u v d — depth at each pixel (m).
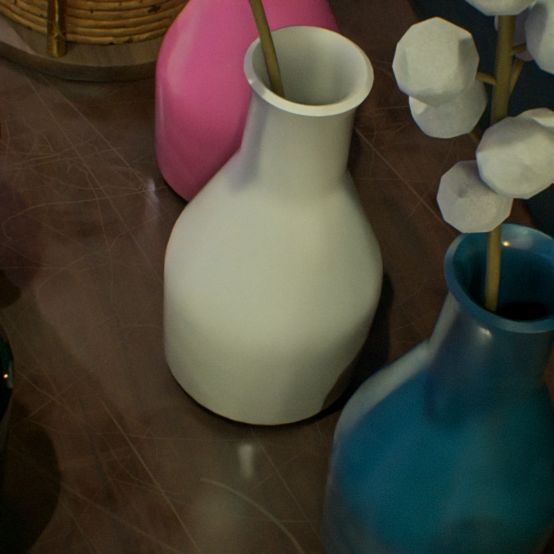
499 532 0.415
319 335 0.458
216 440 0.488
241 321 0.453
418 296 0.534
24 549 0.457
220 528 0.468
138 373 0.500
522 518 0.417
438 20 0.283
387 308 0.529
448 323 0.389
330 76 0.432
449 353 0.392
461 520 0.412
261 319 0.452
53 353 0.502
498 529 0.415
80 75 0.579
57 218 0.538
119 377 0.499
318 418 0.497
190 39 0.508
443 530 0.414
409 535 0.417
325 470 0.485
